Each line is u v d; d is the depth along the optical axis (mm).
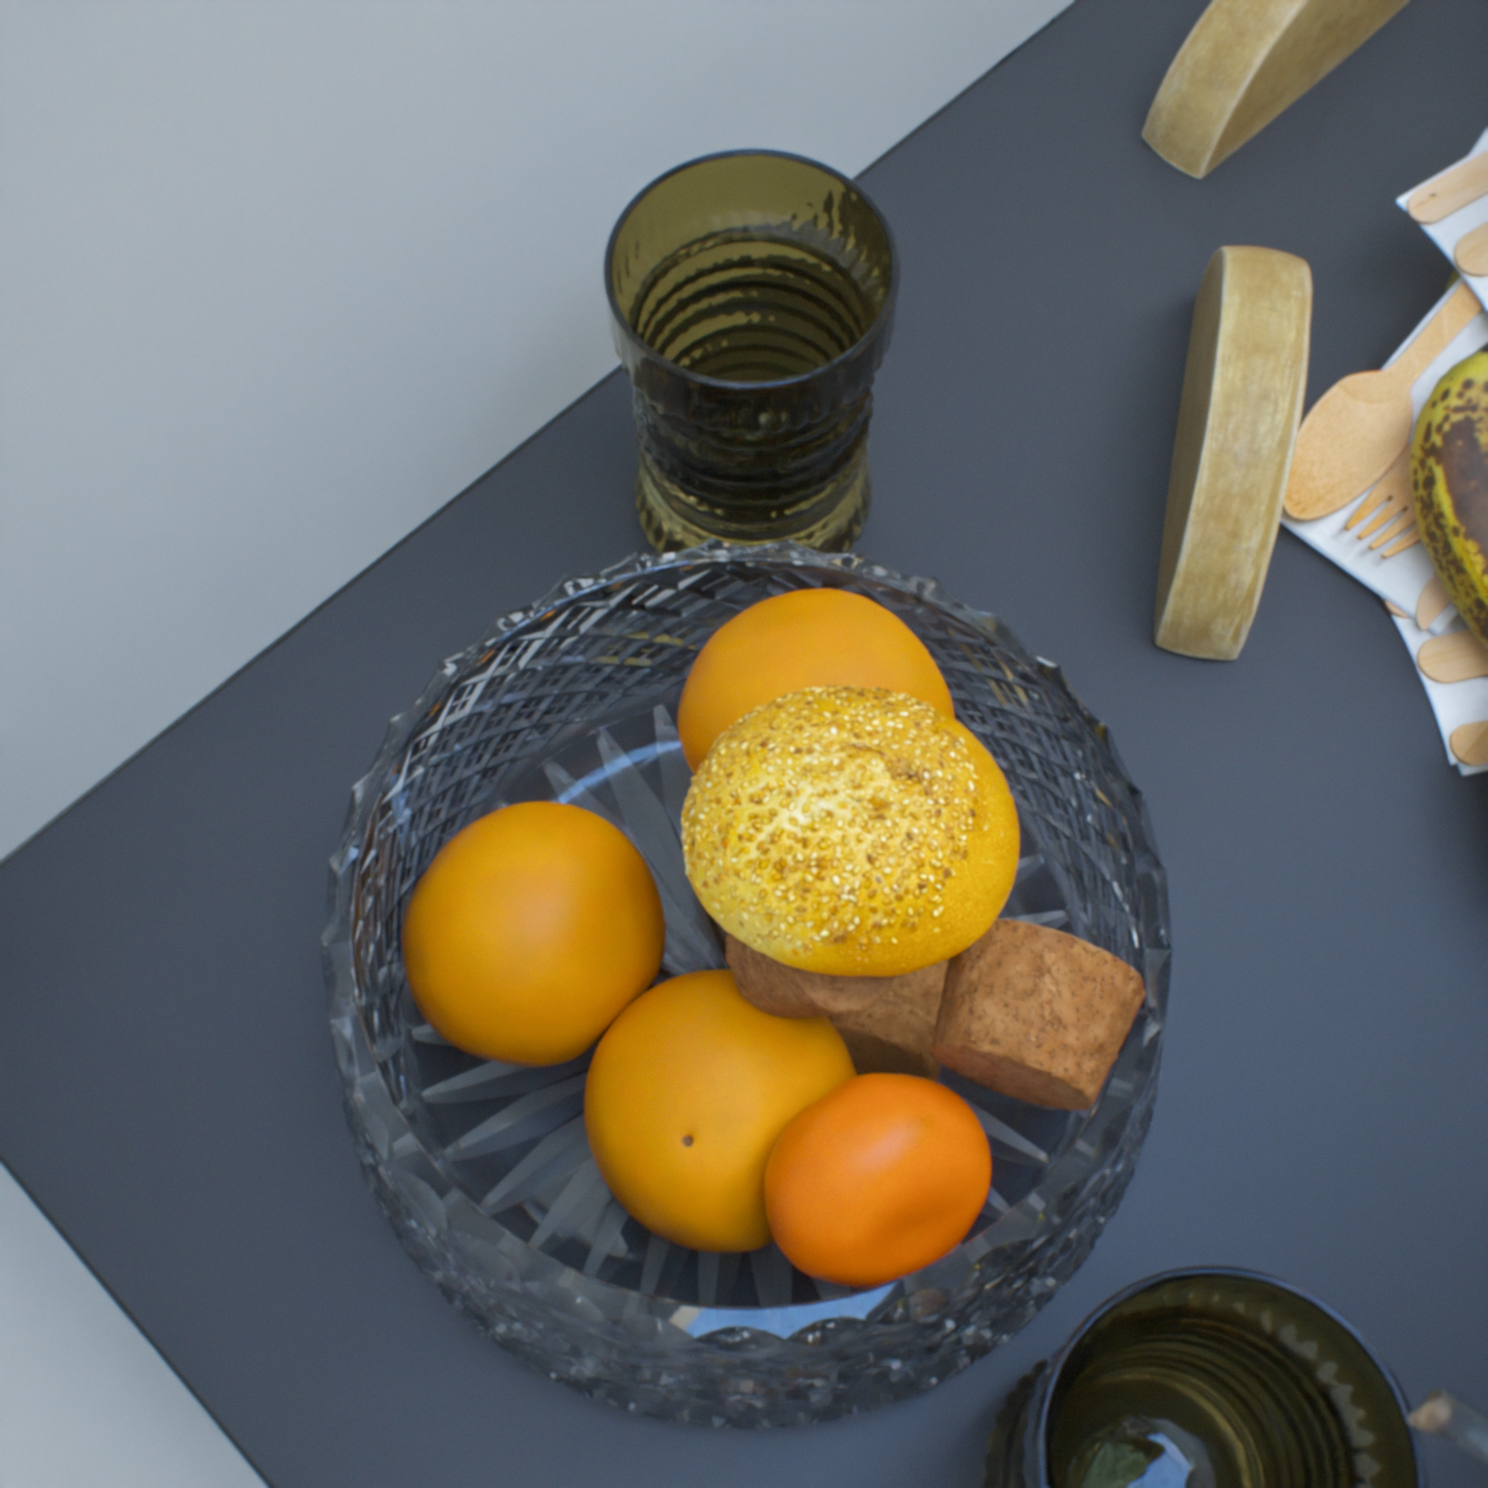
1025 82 667
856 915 397
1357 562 582
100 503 477
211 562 530
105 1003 539
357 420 534
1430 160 651
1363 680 573
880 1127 410
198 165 421
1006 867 413
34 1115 526
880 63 611
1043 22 675
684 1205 445
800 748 408
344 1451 490
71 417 448
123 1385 434
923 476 604
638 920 474
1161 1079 526
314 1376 498
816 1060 453
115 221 415
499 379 574
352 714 574
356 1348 500
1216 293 567
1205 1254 507
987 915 410
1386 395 584
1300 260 571
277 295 472
